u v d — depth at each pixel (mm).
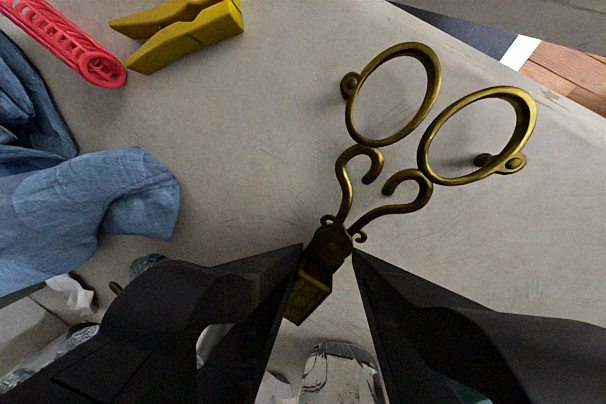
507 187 66
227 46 75
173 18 68
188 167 106
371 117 70
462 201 72
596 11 116
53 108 116
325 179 85
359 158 77
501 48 465
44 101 114
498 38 460
